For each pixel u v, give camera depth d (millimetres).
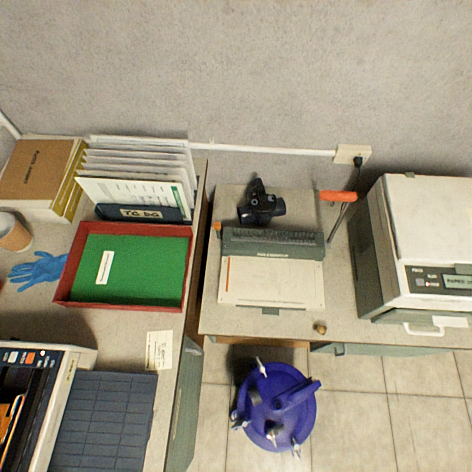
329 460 1345
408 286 745
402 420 1421
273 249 1015
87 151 846
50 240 946
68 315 843
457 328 1009
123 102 907
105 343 812
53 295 868
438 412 1439
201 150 1081
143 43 742
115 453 668
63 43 753
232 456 1344
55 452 666
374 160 1081
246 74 803
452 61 743
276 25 689
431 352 1215
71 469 653
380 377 1503
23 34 738
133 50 760
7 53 785
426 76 782
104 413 702
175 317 847
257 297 997
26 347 664
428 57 737
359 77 794
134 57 776
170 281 885
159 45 745
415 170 1119
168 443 725
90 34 729
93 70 816
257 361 1176
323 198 832
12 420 651
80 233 907
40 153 962
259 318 1009
